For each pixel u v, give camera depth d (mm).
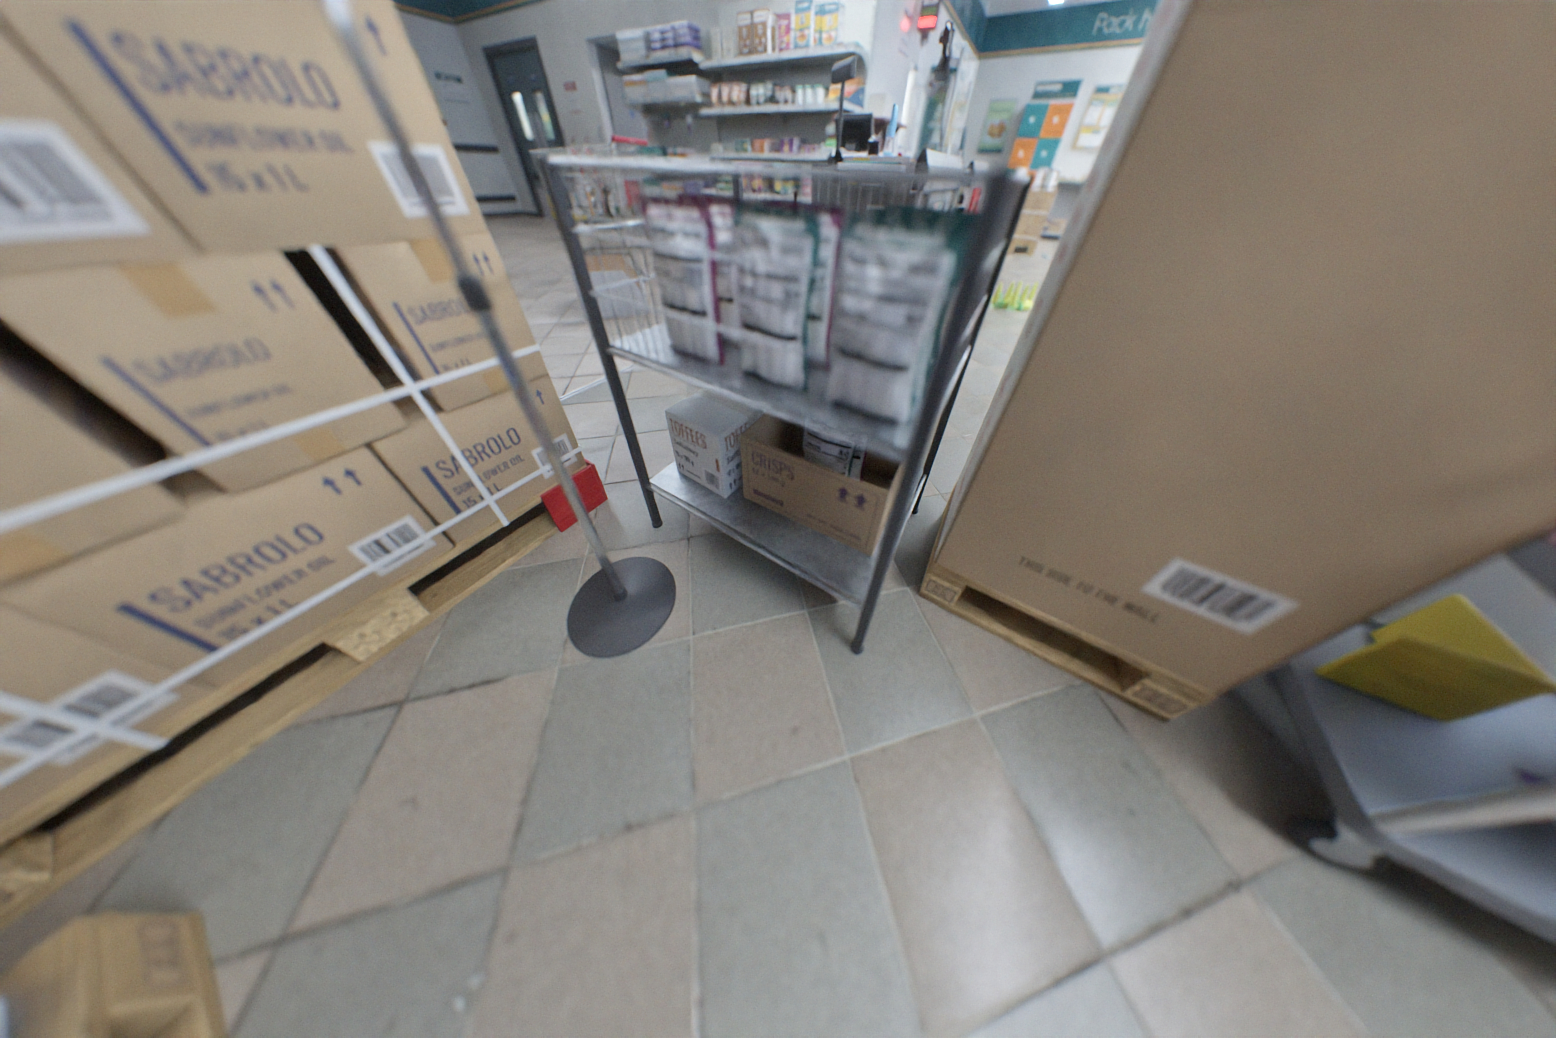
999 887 598
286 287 568
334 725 740
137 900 561
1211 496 540
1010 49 6354
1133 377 518
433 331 734
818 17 3367
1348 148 346
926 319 478
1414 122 323
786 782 692
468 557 1060
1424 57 307
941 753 734
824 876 601
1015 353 793
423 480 807
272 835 618
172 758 674
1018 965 539
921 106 5054
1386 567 478
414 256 678
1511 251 329
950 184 341
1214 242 417
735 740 740
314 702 761
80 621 517
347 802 652
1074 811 673
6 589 467
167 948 494
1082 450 602
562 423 1049
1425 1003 524
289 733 727
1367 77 324
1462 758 621
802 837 636
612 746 727
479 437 876
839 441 909
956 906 581
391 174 627
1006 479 698
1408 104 321
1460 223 335
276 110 517
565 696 792
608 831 634
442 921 554
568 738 735
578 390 1854
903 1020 501
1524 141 303
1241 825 665
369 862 598
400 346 712
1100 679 830
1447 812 477
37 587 484
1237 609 599
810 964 534
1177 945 558
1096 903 588
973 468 769
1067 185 6822
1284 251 395
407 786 671
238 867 590
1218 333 452
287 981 510
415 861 600
